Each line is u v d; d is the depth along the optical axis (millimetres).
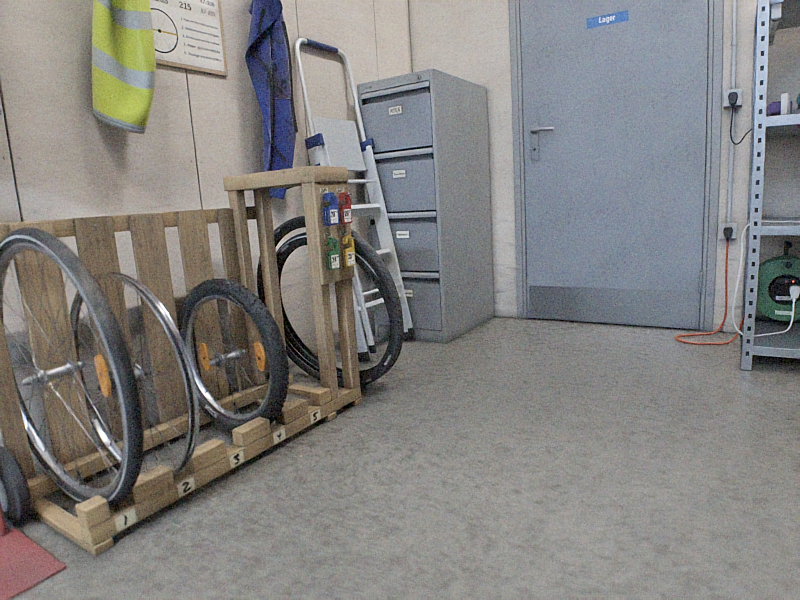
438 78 2454
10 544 1166
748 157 2339
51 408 1397
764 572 951
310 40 2376
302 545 1137
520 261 3021
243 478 1441
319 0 2447
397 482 1375
